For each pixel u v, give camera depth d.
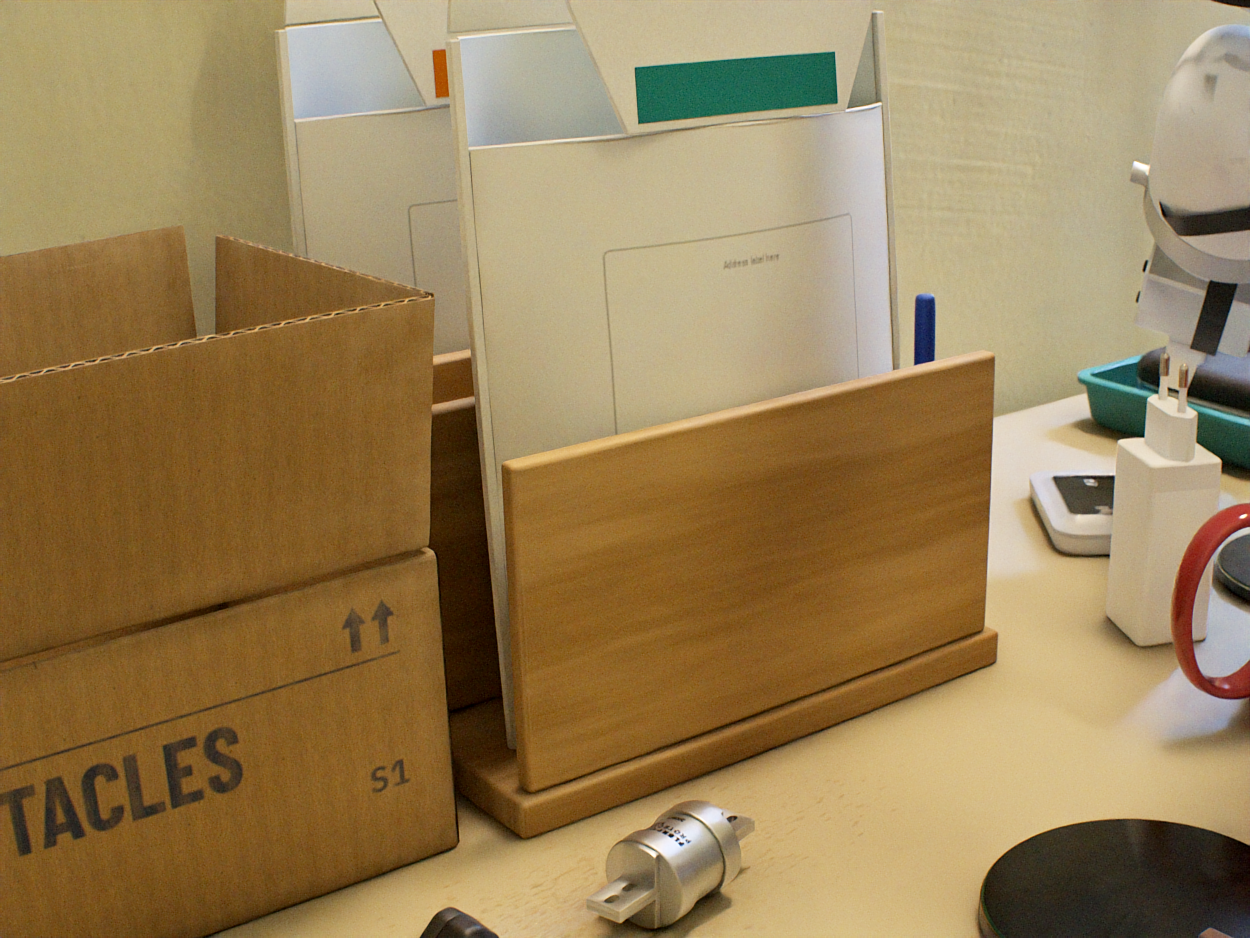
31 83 0.659
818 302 0.610
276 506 0.488
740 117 0.573
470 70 0.548
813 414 0.598
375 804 0.537
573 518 0.549
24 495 0.438
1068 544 0.790
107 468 0.450
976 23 0.951
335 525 0.503
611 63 0.541
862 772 0.604
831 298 0.615
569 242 0.558
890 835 0.561
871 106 0.631
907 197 0.950
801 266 0.601
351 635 0.518
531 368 0.566
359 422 0.495
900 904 0.521
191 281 0.722
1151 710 0.638
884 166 0.650
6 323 0.591
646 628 0.577
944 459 0.642
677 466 0.569
